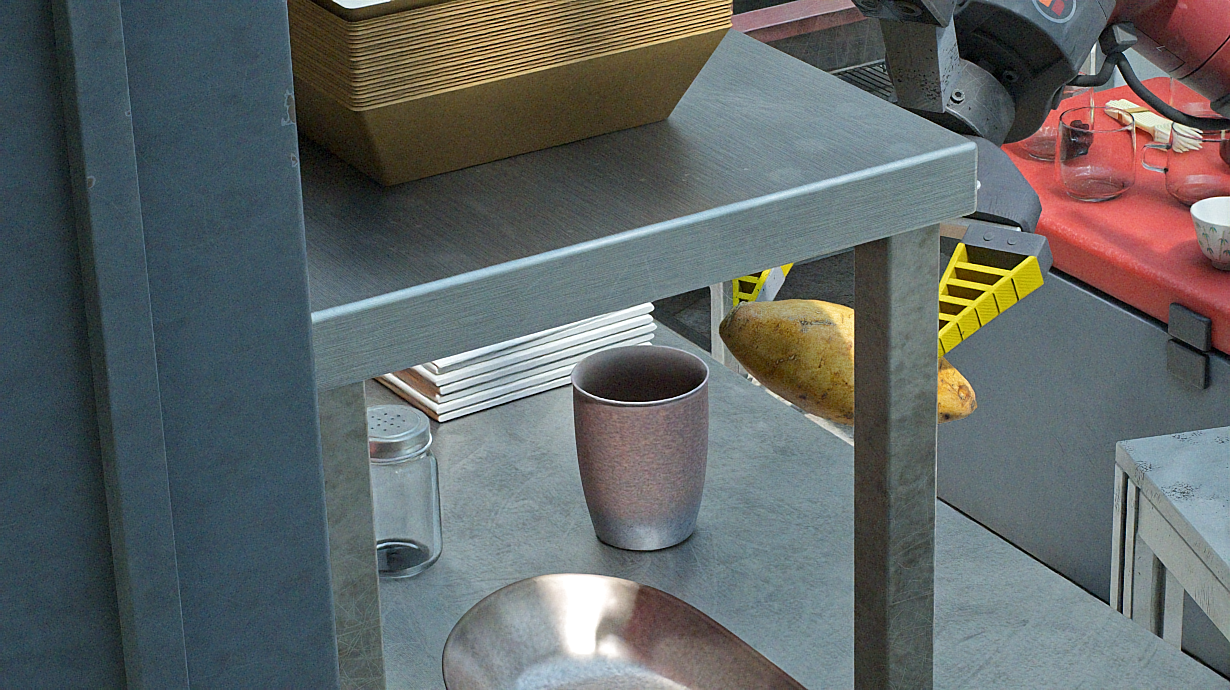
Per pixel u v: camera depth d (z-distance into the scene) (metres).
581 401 1.780
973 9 1.378
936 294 1.219
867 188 1.172
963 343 3.671
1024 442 3.616
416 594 1.772
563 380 2.018
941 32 1.360
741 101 1.243
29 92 0.827
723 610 1.744
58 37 0.822
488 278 1.095
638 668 1.682
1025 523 3.658
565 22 1.164
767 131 1.211
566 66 1.170
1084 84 1.481
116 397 0.858
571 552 1.812
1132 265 3.358
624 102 1.205
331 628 0.939
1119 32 1.460
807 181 1.162
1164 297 3.318
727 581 1.774
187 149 0.858
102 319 0.848
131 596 0.883
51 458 0.868
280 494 0.912
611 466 1.781
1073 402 3.511
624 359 1.829
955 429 3.735
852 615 1.734
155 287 0.867
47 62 0.827
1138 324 3.369
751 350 1.335
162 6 0.839
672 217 1.133
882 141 1.198
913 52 1.369
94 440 0.873
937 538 1.814
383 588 1.779
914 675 1.284
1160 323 3.352
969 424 3.706
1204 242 3.304
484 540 1.829
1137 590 2.190
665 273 1.135
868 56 3.874
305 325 0.897
